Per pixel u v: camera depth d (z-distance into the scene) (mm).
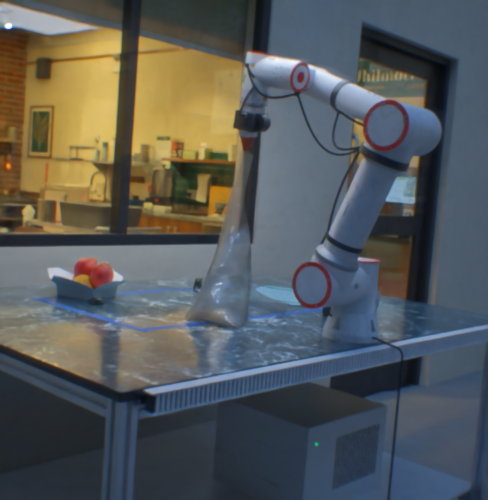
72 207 4690
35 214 8897
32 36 9086
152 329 1878
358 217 1743
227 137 6944
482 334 2287
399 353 1942
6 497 2197
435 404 4379
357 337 1897
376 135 1682
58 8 2659
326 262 1781
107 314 2034
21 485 2287
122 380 1391
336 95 1943
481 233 5133
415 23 4169
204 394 1427
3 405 2495
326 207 3739
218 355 1651
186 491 2335
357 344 1886
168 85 7475
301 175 3557
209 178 7047
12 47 9019
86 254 2676
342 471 2323
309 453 2185
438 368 4881
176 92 7399
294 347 1794
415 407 4285
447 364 4974
